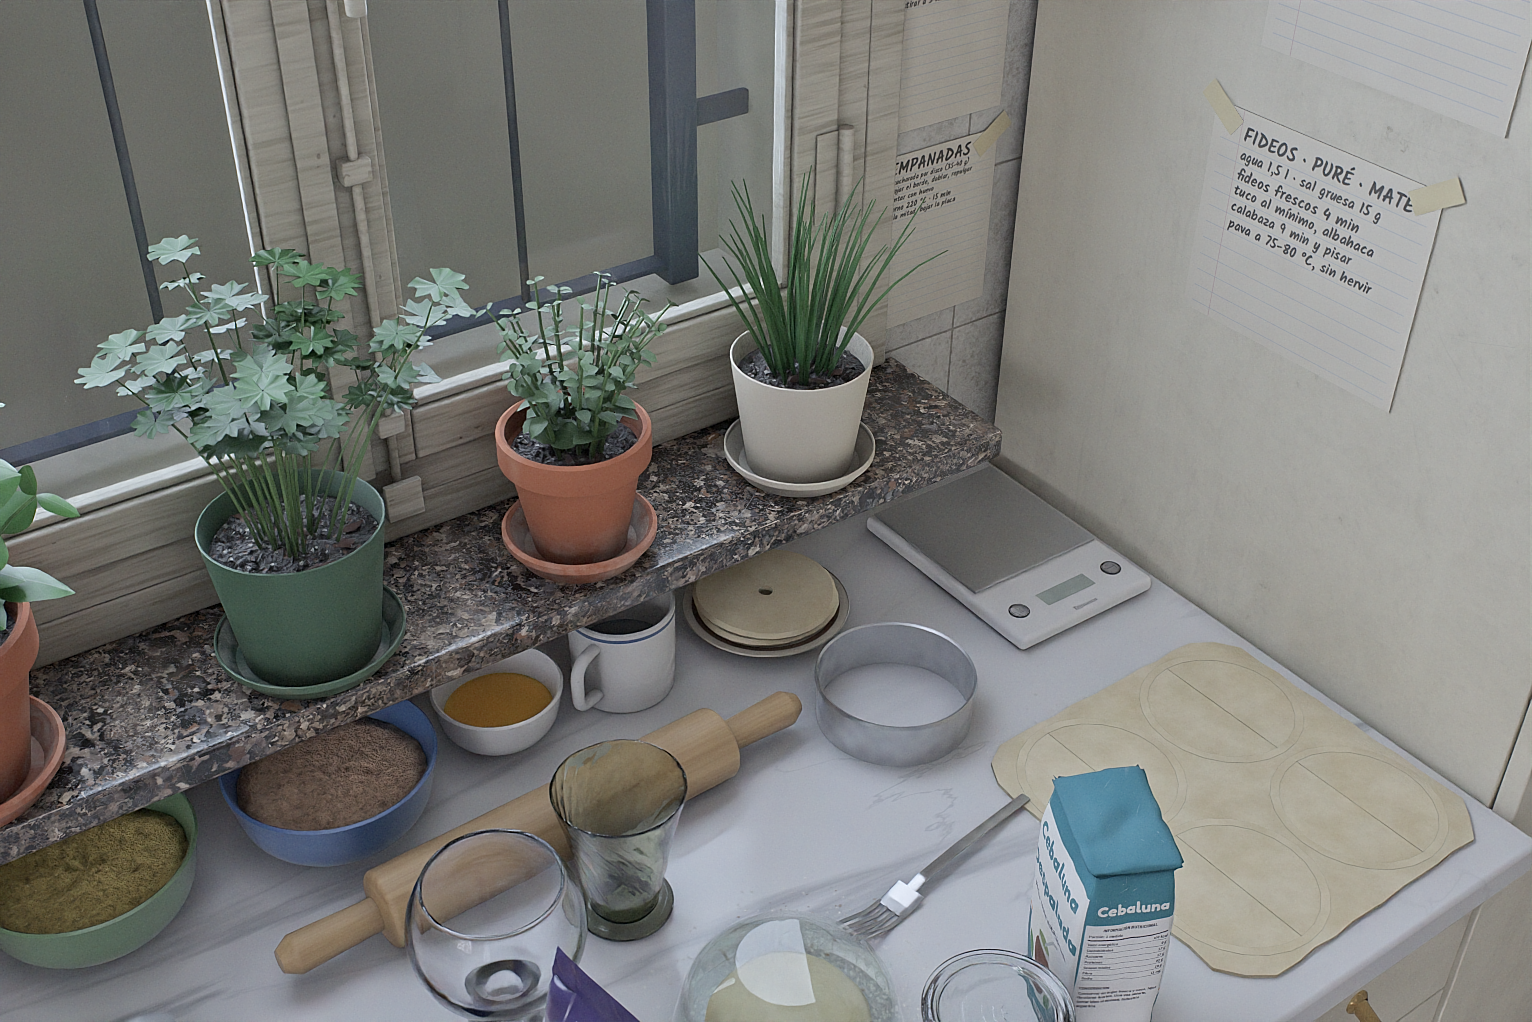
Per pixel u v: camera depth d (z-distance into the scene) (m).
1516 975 1.450
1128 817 1.007
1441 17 1.087
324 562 1.094
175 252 1.005
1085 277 1.446
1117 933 0.993
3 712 0.997
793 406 1.270
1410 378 1.201
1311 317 1.254
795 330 1.319
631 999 1.107
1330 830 1.232
